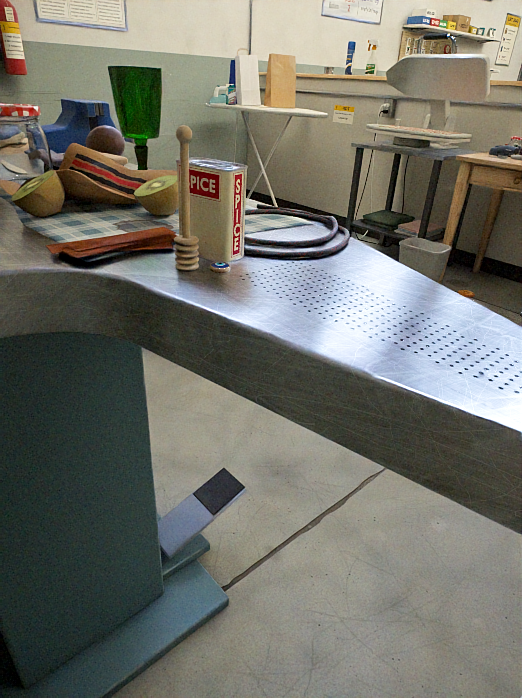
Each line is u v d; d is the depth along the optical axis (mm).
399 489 1439
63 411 708
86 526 834
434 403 250
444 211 3297
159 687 945
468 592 1154
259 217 557
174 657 995
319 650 1020
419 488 1446
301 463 1518
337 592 1138
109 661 955
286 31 4362
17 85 3165
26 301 396
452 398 251
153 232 461
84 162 623
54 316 409
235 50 4103
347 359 282
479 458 245
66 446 737
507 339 314
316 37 4610
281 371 309
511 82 2749
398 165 3362
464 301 368
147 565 995
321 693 948
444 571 1201
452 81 2727
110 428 781
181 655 999
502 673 996
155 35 3617
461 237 3261
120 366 744
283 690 950
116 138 835
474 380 268
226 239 408
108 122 1075
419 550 1252
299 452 1563
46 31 3151
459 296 376
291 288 375
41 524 766
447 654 1025
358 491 1424
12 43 2931
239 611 1087
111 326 407
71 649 942
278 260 432
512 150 2405
